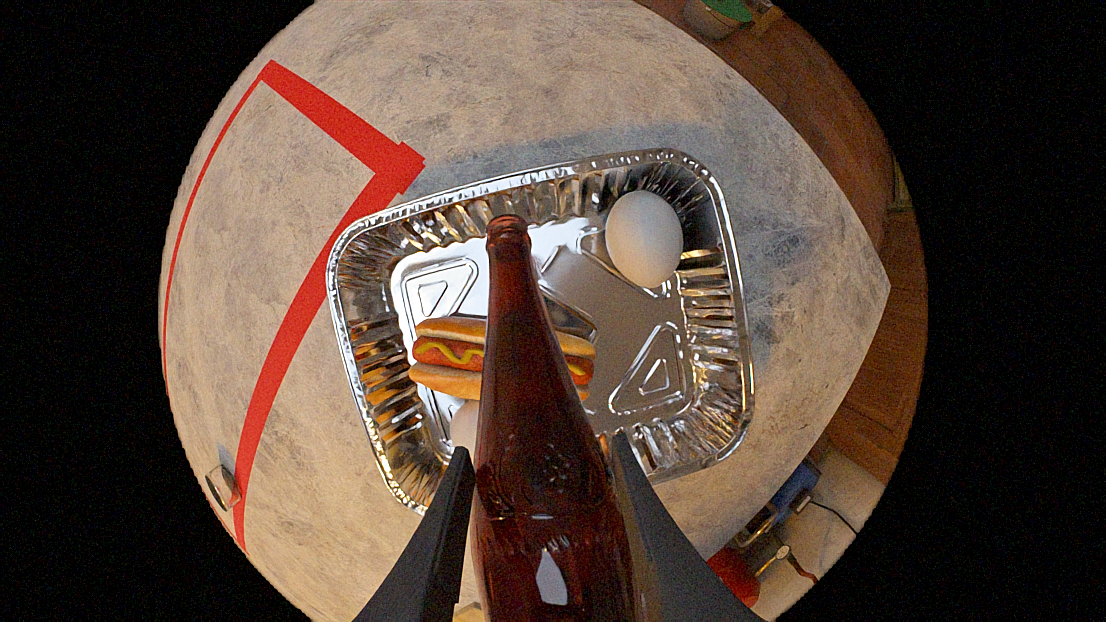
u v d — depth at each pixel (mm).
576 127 313
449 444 337
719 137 312
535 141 314
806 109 1108
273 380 335
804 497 945
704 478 341
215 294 328
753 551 1200
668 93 308
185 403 345
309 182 317
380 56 304
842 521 802
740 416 272
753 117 308
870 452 731
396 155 315
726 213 256
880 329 922
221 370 336
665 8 1079
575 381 287
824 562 683
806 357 330
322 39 297
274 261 324
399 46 303
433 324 289
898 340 769
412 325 328
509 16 300
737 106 308
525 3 298
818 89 1090
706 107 309
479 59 306
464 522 100
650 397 333
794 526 1093
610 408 334
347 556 357
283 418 339
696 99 308
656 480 275
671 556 67
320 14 289
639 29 301
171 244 320
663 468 277
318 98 307
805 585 658
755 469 341
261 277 326
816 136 1120
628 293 325
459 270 324
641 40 302
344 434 339
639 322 327
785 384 332
